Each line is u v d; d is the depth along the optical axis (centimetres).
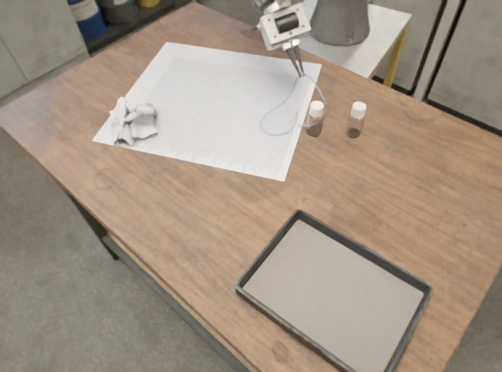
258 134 99.3
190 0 317.4
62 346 153.4
